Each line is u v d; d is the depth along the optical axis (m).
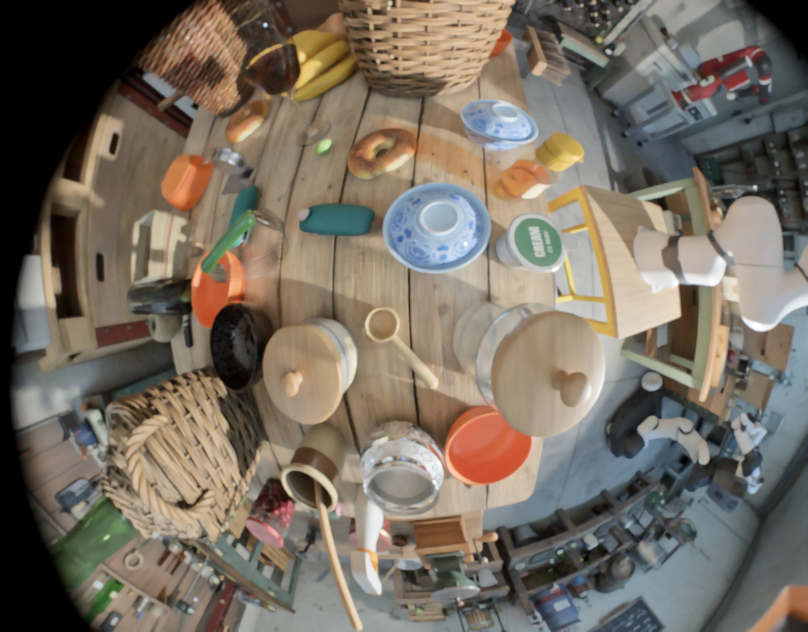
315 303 0.256
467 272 0.292
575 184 1.040
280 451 0.295
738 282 0.175
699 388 0.778
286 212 0.194
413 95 0.149
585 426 1.575
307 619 0.727
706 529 1.239
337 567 0.156
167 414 0.073
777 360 0.405
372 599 1.254
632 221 0.392
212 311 0.180
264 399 0.266
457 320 0.308
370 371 0.301
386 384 0.311
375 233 0.249
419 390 0.324
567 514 1.934
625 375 1.544
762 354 0.551
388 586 1.476
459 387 0.335
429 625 1.064
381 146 0.186
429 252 0.208
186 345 0.165
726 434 1.610
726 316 0.652
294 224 0.206
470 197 0.208
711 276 0.234
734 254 0.154
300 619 0.688
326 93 0.105
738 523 0.943
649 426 1.371
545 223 0.217
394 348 0.300
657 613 0.646
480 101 0.147
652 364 1.161
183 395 0.104
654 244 0.354
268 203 0.173
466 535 0.561
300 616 0.721
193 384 0.127
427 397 0.329
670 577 0.955
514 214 0.278
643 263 0.407
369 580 0.177
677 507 1.883
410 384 0.318
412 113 0.178
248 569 0.557
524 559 1.395
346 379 0.232
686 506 1.807
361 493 0.323
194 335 0.182
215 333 0.159
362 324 0.281
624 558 1.156
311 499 0.222
